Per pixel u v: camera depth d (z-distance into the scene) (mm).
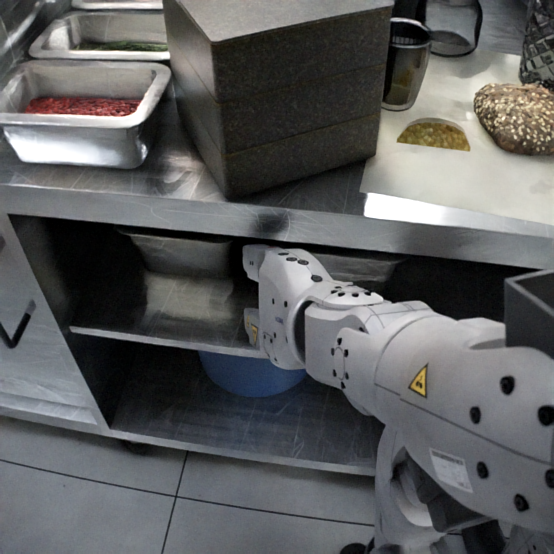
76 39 662
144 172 558
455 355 223
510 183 545
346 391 316
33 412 1013
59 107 568
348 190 539
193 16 439
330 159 541
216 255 818
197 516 1076
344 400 1043
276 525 1065
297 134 506
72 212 567
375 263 780
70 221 788
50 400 1033
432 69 675
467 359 214
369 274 801
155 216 555
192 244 807
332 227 531
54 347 888
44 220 716
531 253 517
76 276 825
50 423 1035
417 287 855
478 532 1019
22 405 1034
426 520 521
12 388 1026
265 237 554
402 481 517
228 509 1085
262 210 529
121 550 1031
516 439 179
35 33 631
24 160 567
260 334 472
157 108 574
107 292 853
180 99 574
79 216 570
